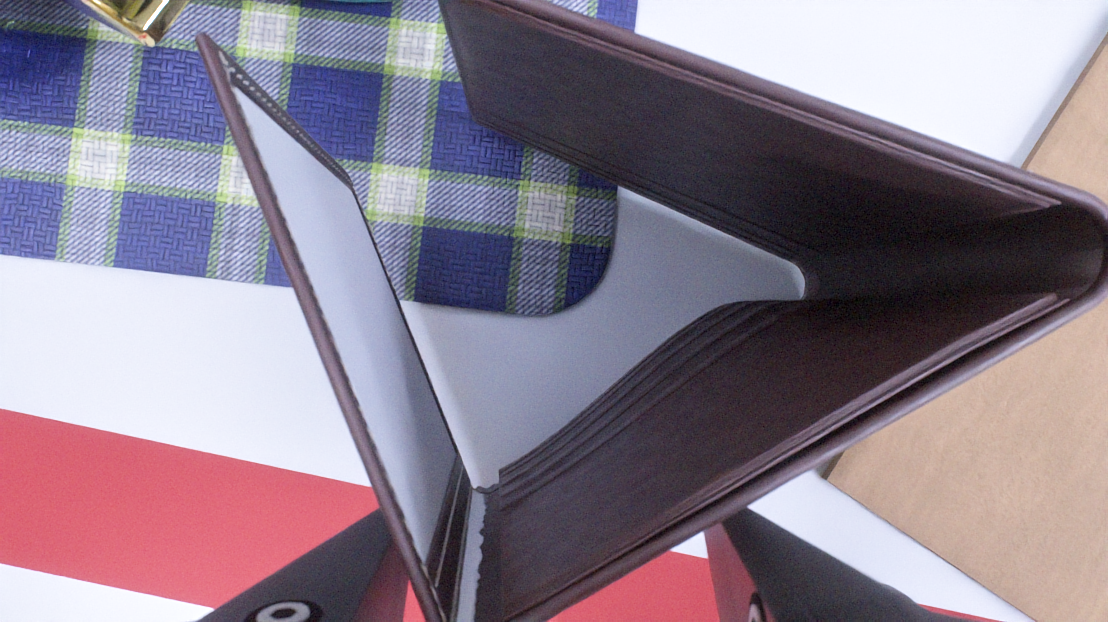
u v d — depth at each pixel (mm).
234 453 210
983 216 121
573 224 213
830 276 198
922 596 212
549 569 109
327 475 210
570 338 214
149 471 209
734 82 105
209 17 214
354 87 214
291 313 212
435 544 119
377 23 215
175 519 209
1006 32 221
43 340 211
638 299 215
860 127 106
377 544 114
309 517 210
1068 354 212
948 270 147
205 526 209
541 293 212
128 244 210
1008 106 220
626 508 116
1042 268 121
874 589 97
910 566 212
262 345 212
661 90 114
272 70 213
